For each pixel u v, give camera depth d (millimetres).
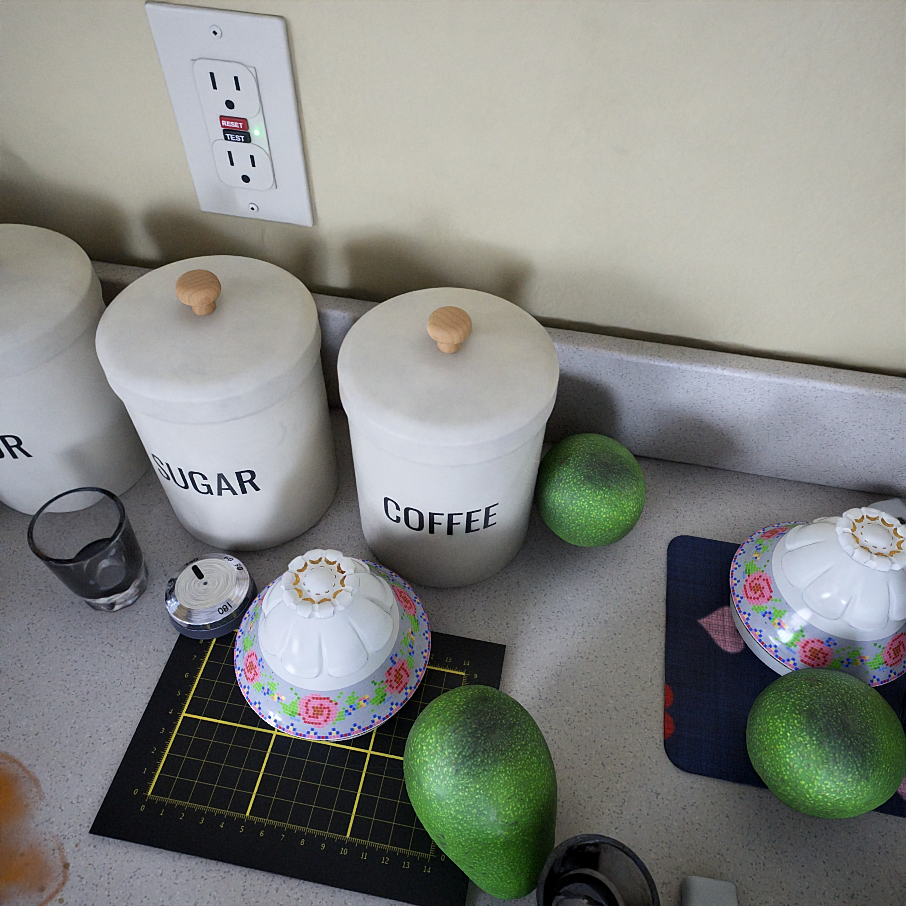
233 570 434
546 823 327
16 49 405
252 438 389
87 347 415
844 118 353
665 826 375
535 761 322
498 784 311
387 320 385
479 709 323
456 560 427
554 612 445
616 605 449
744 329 453
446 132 394
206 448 387
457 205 425
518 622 441
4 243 414
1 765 386
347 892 354
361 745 392
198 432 377
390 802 375
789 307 436
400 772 384
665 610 448
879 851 371
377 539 442
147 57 394
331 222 450
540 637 435
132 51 393
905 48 327
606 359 456
